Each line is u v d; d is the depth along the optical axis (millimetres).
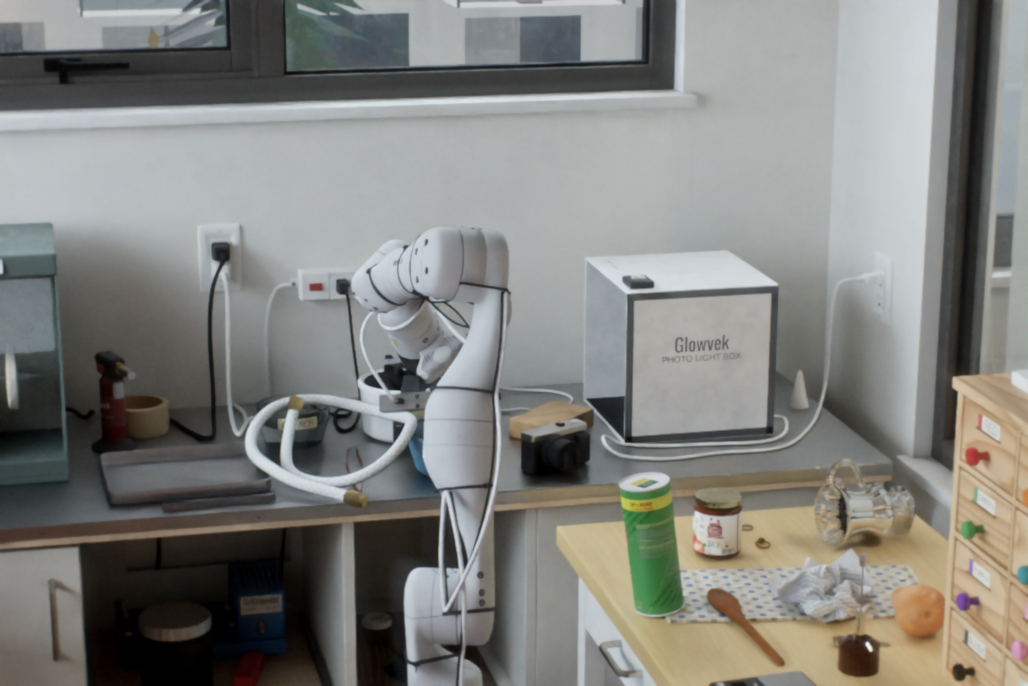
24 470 3139
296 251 3520
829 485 2991
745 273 3395
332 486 3072
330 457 3272
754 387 3360
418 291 2616
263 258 3510
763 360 3352
